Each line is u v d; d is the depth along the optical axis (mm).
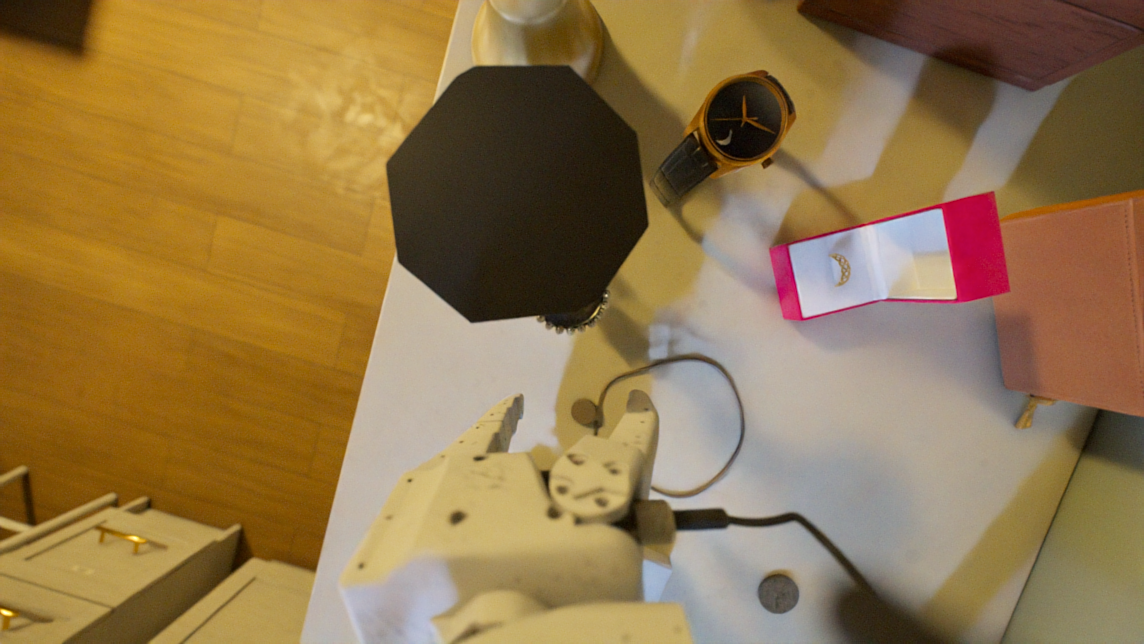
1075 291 193
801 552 251
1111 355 185
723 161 173
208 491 1166
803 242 217
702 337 241
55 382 1147
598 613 68
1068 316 198
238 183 1088
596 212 109
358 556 81
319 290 1109
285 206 1091
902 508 248
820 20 224
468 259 110
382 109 1064
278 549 1178
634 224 109
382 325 244
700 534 252
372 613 78
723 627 257
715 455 247
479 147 108
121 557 957
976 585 251
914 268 212
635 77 229
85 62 1067
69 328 1132
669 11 225
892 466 246
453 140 108
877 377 241
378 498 254
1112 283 179
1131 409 182
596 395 245
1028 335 217
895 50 225
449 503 83
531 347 243
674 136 231
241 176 1086
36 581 840
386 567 76
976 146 228
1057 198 230
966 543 249
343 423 1140
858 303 219
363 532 256
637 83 229
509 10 176
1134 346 176
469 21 228
